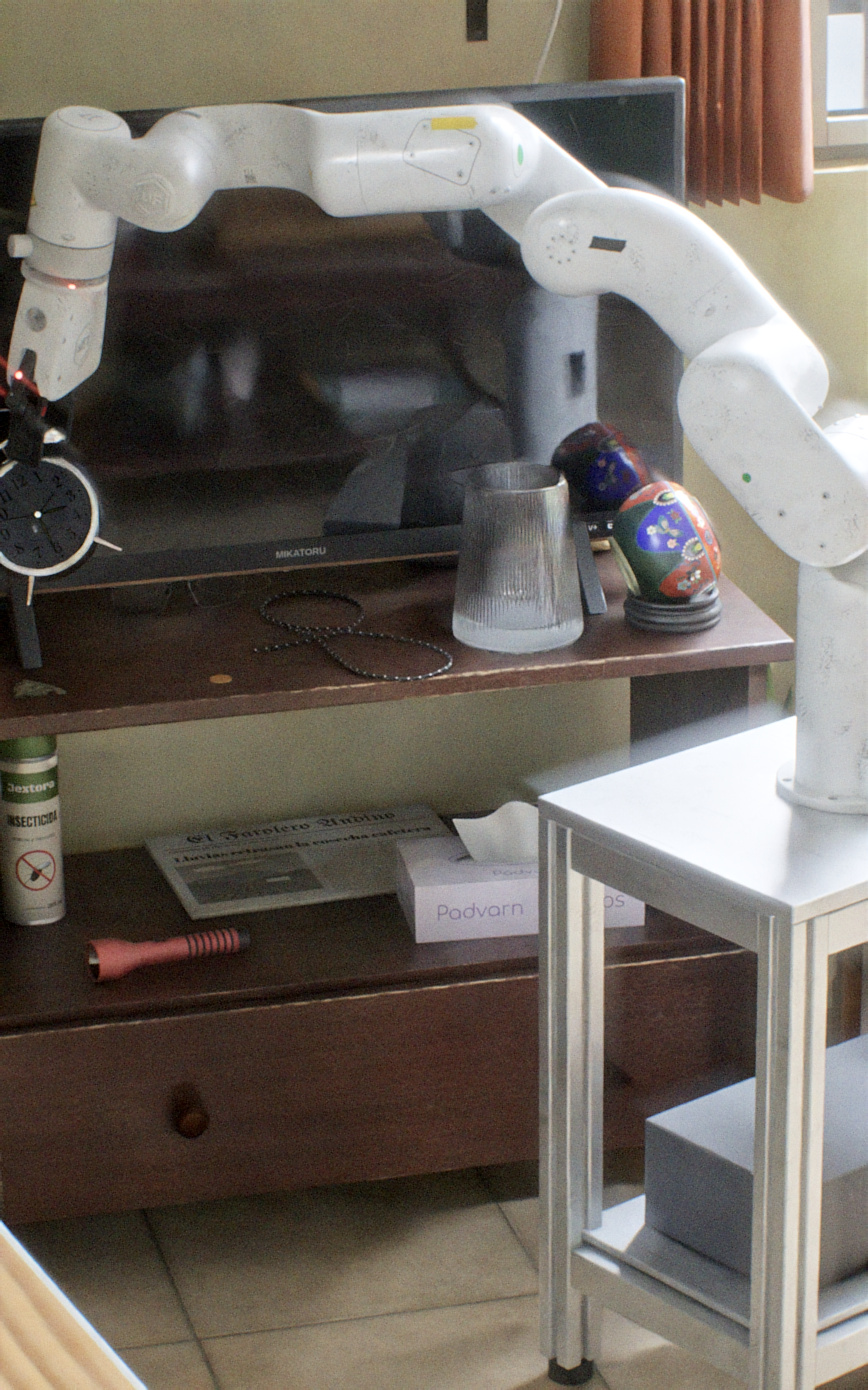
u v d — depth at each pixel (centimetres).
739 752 339.8
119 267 348.6
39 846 369.5
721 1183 334.0
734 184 380.3
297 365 355.7
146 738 392.2
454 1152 366.3
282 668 350.9
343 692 346.8
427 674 348.1
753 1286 322.6
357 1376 349.5
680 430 367.0
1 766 367.6
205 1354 353.8
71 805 392.6
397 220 353.5
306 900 375.4
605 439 365.4
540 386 362.1
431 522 363.8
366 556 363.4
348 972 360.9
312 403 357.2
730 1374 327.9
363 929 370.1
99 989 358.0
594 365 362.7
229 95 372.9
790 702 399.0
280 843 388.5
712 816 326.0
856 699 324.2
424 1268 368.4
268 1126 360.6
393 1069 361.9
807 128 381.2
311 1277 367.0
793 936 309.0
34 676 349.9
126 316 350.2
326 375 356.7
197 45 370.5
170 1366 351.6
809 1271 321.0
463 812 397.2
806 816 325.7
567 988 333.4
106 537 356.6
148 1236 375.1
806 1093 315.6
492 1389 347.0
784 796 329.5
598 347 362.2
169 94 371.4
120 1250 372.5
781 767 333.5
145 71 370.1
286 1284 365.8
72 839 393.8
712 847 319.7
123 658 354.1
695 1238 338.5
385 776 399.9
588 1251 341.6
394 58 375.6
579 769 405.0
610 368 363.2
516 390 361.6
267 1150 361.4
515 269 357.8
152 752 392.9
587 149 355.7
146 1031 354.5
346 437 359.1
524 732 402.1
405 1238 374.1
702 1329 329.6
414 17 374.8
